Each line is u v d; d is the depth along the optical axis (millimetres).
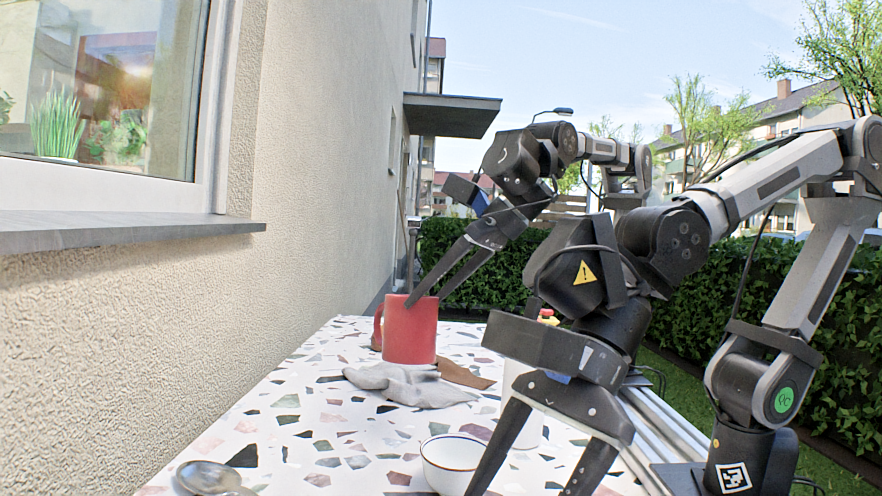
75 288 502
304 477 515
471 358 1050
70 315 494
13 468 391
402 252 7797
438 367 926
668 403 2675
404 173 7573
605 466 309
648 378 3157
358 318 1387
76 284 504
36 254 435
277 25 1132
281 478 507
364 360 985
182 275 771
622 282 350
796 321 402
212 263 888
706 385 456
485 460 383
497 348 339
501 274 4880
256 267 1137
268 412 684
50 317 459
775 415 381
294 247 1465
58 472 460
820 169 391
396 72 4538
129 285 616
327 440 613
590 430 332
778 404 380
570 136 619
